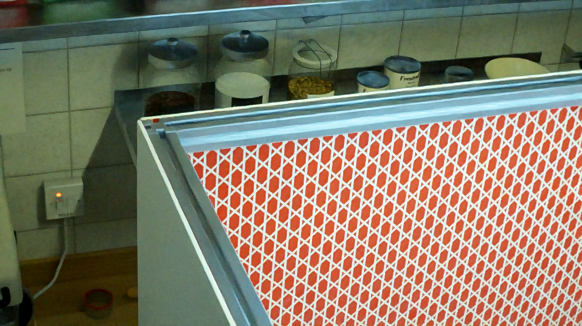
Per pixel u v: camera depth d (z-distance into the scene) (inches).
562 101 68.24
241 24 92.01
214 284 48.97
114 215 98.39
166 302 59.02
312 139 65.17
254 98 87.27
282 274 70.21
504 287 78.28
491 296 78.32
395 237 71.82
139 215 63.15
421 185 70.12
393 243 72.06
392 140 67.29
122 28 76.77
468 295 77.39
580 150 73.40
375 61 98.49
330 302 73.05
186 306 54.41
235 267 50.11
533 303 80.42
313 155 65.85
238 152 63.87
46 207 93.97
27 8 76.72
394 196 69.84
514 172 72.35
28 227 96.06
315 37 95.07
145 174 59.95
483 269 76.45
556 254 78.32
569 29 103.74
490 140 70.05
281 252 69.17
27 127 90.64
